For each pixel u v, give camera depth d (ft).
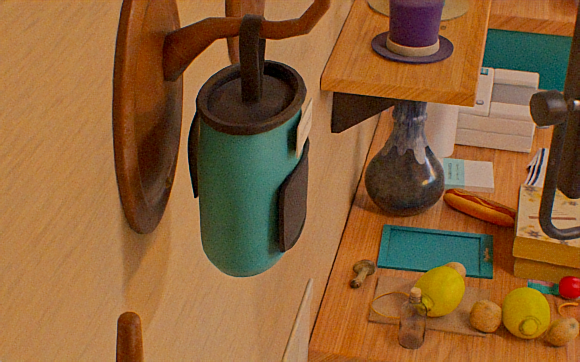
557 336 5.700
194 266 3.129
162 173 2.494
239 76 2.531
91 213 2.223
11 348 1.913
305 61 4.519
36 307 2.001
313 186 5.215
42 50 1.873
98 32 2.125
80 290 2.220
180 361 3.117
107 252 2.355
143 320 2.694
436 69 5.057
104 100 2.209
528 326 5.683
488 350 5.744
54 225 2.034
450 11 5.627
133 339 1.188
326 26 4.948
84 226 2.193
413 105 6.462
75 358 2.245
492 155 7.494
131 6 2.231
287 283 4.833
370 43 5.279
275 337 4.708
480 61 5.150
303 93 2.408
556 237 3.562
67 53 1.984
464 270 6.103
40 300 2.016
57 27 1.923
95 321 2.338
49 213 2.002
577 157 3.402
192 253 3.086
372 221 6.749
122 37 2.226
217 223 2.400
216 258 2.457
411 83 4.925
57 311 2.109
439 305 5.798
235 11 3.084
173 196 2.812
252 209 2.369
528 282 6.257
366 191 7.044
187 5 2.704
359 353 5.689
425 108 6.524
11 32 1.744
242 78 2.372
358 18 5.534
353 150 6.655
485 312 5.772
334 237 6.300
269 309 4.465
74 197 2.116
